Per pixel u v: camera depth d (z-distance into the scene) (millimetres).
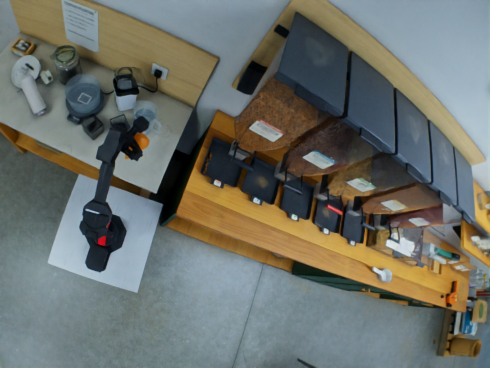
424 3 570
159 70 1197
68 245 1139
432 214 1085
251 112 837
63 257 1115
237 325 2020
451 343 2913
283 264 2229
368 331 2525
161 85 1325
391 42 741
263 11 807
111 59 1216
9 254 1481
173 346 1789
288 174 1132
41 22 1027
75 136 1149
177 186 1921
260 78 843
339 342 2350
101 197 828
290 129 857
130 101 1209
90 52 1194
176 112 1387
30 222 1599
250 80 1045
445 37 630
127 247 1253
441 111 879
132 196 1323
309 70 673
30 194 1640
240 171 1358
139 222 1307
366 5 661
